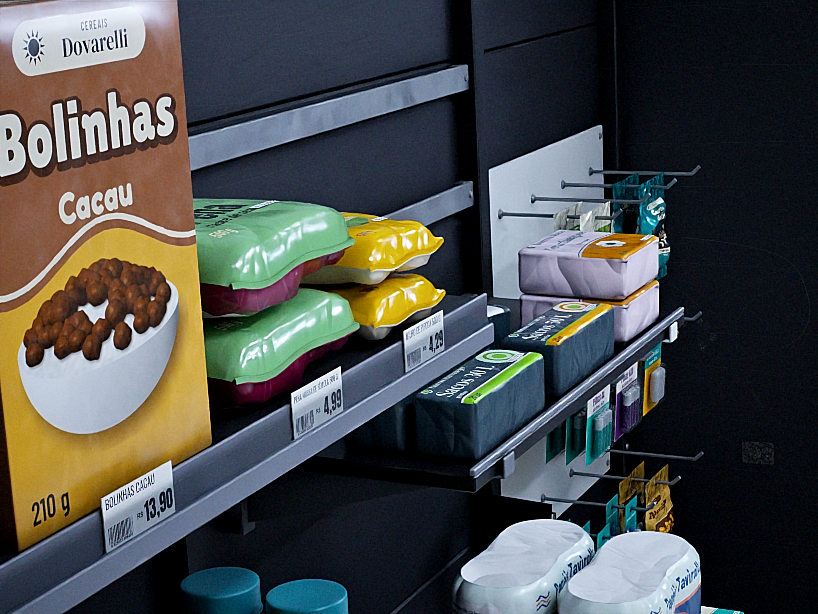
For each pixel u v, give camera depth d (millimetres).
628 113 2535
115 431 918
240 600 1325
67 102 865
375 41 1863
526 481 2318
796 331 2500
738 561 2622
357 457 1508
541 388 1606
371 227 1223
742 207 2492
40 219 851
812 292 2476
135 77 916
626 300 1828
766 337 2521
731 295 2530
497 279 2188
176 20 947
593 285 1823
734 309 2533
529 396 1579
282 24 1683
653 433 2635
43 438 862
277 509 1617
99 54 886
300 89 1722
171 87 947
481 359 1589
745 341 2537
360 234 1201
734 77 2454
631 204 2362
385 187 1905
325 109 1734
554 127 2359
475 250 2098
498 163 2189
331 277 1205
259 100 1652
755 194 2480
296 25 1708
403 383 1204
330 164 1787
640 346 1836
